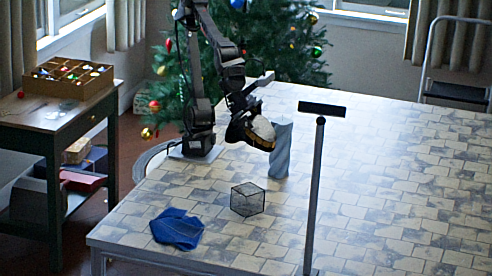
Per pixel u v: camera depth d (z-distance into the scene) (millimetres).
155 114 4862
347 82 5874
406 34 5523
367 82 5832
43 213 4157
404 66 5718
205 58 4990
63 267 4222
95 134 5658
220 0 4691
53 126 3900
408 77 5736
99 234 2704
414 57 5497
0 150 4615
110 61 5724
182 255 2616
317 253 2664
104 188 4987
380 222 2860
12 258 4272
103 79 4341
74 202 4388
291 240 2727
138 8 5600
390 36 5674
